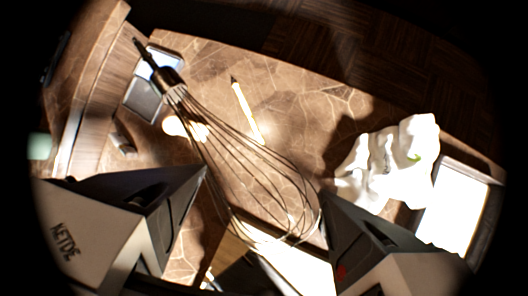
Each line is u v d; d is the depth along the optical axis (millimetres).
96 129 326
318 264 257
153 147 331
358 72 1040
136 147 338
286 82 296
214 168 308
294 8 1121
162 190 61
